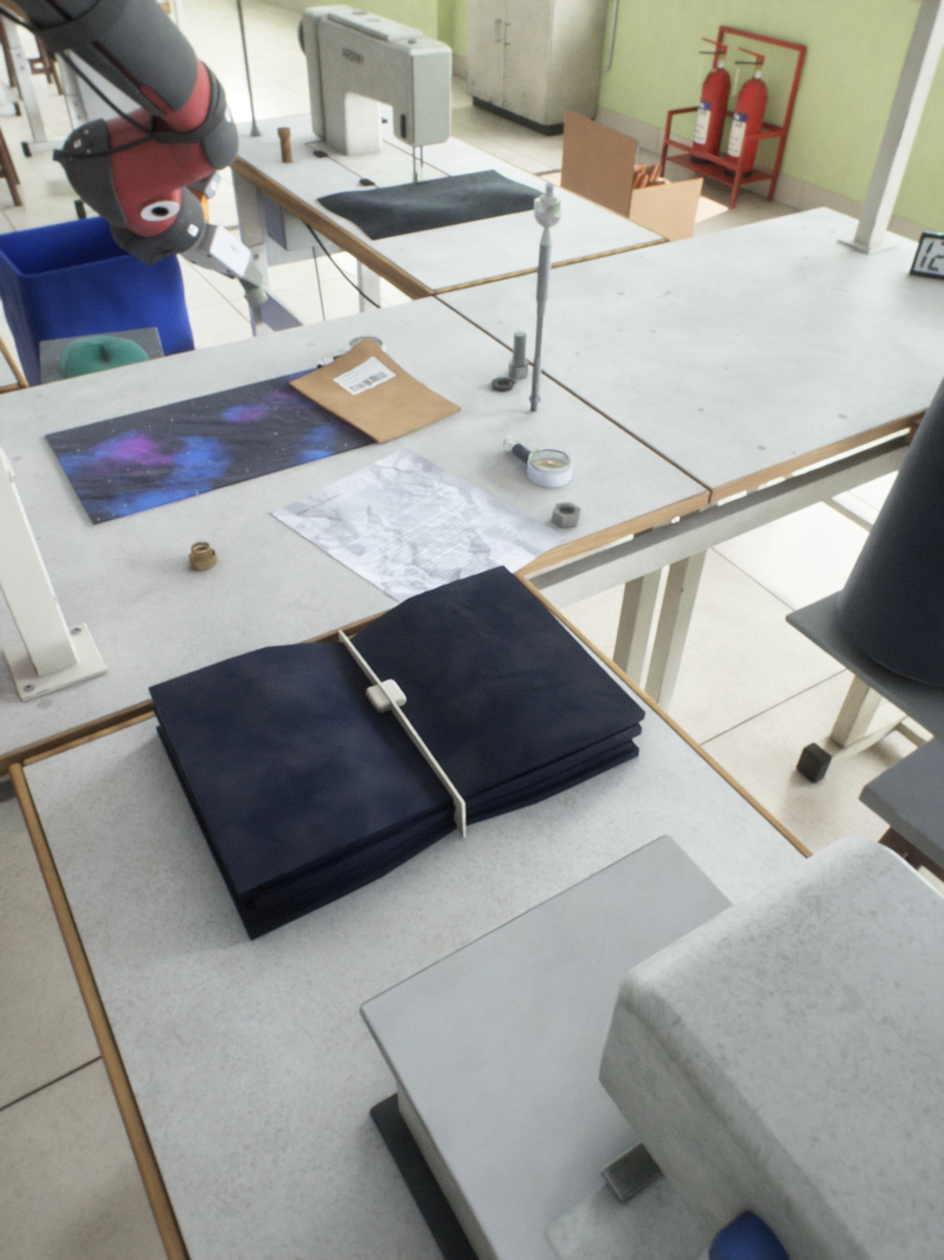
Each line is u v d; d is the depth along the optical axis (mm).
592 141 3412
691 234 3562
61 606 984
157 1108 614
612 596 2190
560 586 1130
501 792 783
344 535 1086
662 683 1465
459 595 926
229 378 1368
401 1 6404
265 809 727
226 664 848
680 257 1761
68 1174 1261
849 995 376
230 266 1225
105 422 1263
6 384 1342
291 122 2411
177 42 878
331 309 3358
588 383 1379
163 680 906
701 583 2233
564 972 554
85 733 866
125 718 881
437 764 776
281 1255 554
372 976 685
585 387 1369
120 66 855
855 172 3968
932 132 3633
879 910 405
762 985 379
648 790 818
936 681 430
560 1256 445
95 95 3722
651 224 3441
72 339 2127
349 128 2165
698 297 1623
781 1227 335
